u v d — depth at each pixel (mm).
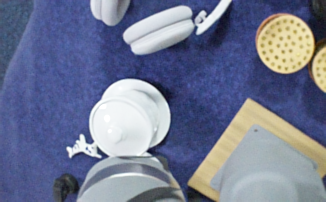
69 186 565
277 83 430
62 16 486
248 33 422
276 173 378
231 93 453
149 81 480
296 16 396
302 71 415
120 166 197
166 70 466
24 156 599
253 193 357
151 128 420
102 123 432
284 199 341
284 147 427
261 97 442
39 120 559
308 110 428
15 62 548
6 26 1285
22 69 541
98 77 496
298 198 380
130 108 420
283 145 433
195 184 500
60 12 484
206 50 444
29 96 550
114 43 473
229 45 434
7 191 656
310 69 408
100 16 405
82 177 574
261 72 432
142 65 477
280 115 442
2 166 635
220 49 439
